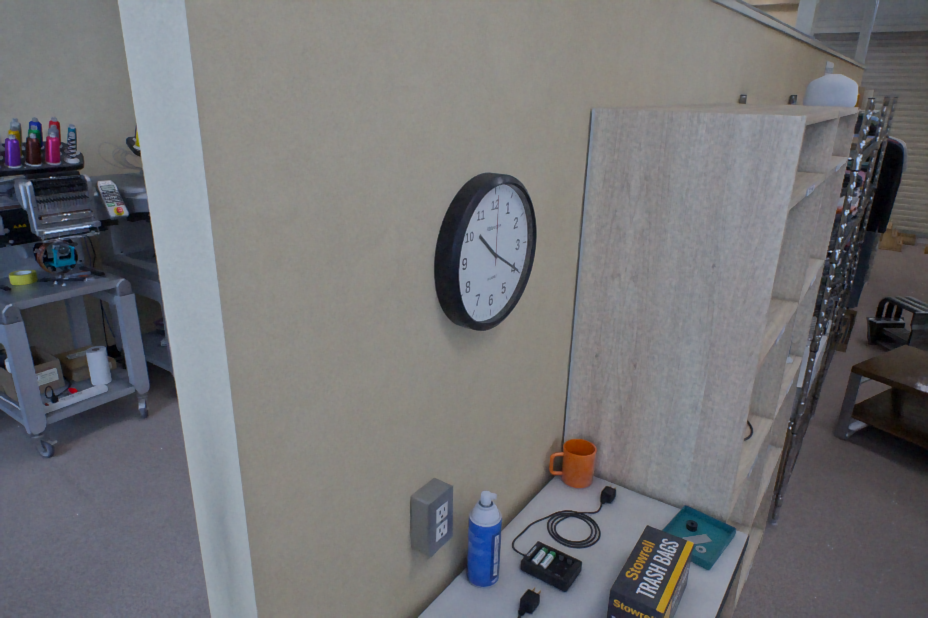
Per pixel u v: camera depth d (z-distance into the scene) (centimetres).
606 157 136.9
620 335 146.3
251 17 65.0
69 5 366.8
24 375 302.5
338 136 78.3
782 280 177.3
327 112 76.0
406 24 84.0
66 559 251.6
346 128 79.1
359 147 81.7
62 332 402.1
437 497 108.9
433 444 112.3
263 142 69.4
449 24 91.4
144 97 67.1
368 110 81.6
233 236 68.8
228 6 62.7
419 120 90.4
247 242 70.5
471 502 129.3
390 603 111.7
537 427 149.4
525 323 132.4
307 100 73.2
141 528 269.9
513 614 117.3
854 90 229.8
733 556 133.1
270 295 74.8
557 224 135.0
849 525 280.9
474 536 119.8
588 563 130.3
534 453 151.2
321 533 91.9
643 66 156.2
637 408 148.9
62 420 353.8
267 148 70.0
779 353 183.1
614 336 147.3
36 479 301.3
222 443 77.4
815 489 305.9
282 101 70.4
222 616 91.0
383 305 92.5
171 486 298.2
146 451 325.9
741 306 128.6
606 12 132.8
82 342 384.0
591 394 155.3
